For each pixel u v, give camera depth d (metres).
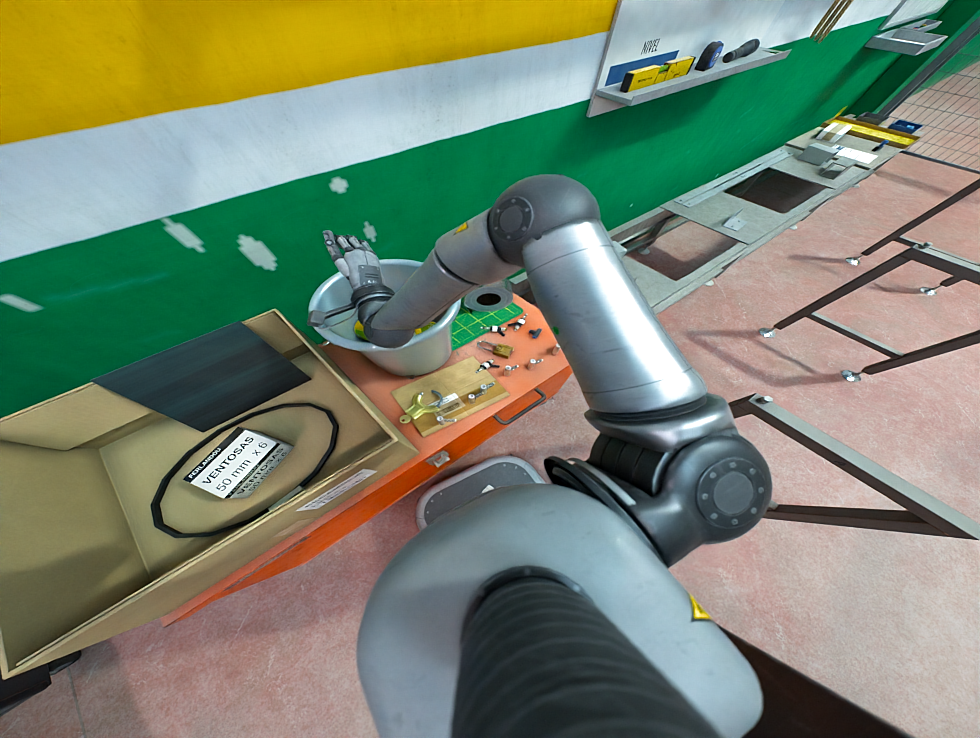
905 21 1.751
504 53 0.677
